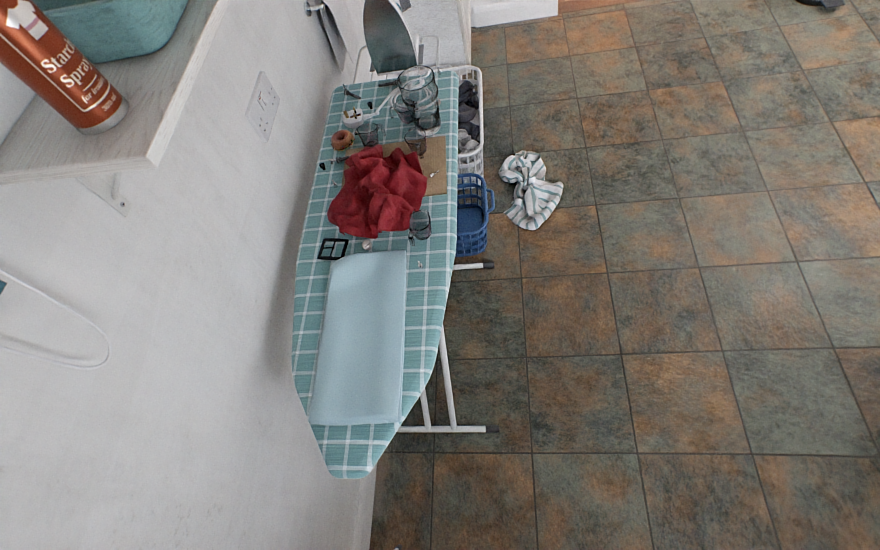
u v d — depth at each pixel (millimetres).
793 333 1601
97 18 517
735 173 1959
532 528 1461
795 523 1346
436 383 1754
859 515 1331
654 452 1502
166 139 494
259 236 1032
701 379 1583
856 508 1340
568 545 1421
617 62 2421
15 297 529
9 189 531
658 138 2126
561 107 2335
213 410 843
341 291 973
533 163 2151
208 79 891
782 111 2071
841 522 1330
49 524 552
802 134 1992
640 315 1734
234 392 907
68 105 468
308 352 930
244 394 938
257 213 1030
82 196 617
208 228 864
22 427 528
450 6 2068
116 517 637
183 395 772
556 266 1901
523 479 1535
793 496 1378
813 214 1803
